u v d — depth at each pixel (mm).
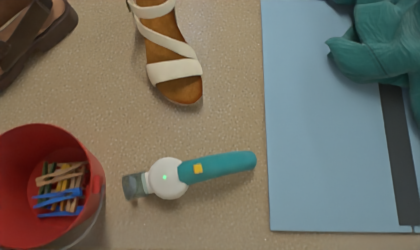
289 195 481
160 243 469
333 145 502
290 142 503
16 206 452
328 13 566
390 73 473
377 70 476
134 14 489
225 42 556
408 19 479
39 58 547
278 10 567
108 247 468
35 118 519
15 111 522
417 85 477
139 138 511
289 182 486
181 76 487
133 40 557
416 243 470
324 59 542
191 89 506
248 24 565
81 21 566
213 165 434
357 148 501
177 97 503
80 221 412
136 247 468
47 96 529
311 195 481
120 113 522
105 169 498
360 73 488
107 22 566
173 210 482
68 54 549
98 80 537
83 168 474
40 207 460
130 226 476
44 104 525
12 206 445
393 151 499
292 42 550
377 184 486
